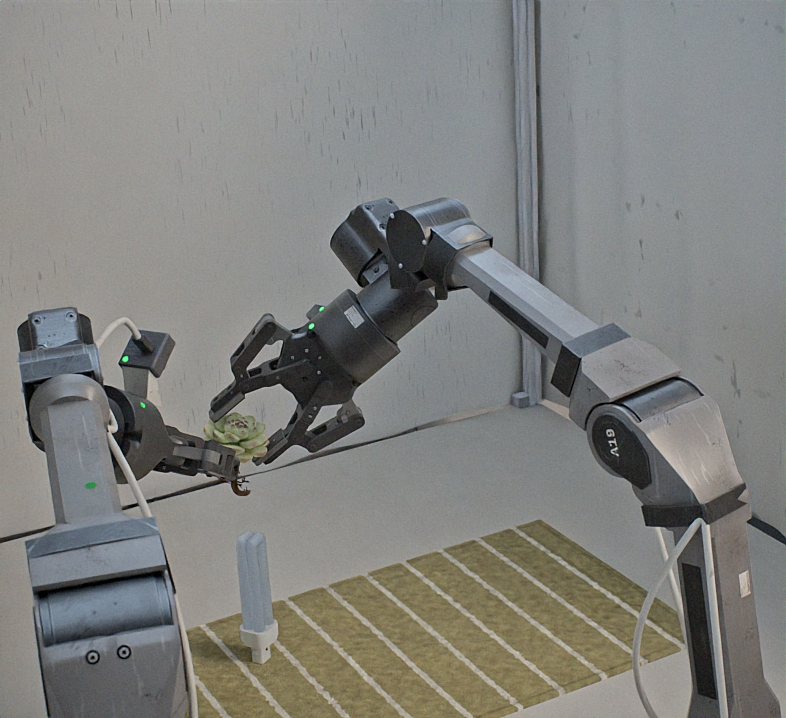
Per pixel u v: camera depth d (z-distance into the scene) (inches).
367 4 80.75
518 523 78.28
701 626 48.26
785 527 75.30
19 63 73.42
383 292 56.06
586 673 65.34
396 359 87.74
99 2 74.29
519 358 91.61
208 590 73.84
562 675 65.30
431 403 90.04
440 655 67.23
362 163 83.18
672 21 74.78
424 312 56.37
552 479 82.63
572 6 81.12
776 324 72.95
